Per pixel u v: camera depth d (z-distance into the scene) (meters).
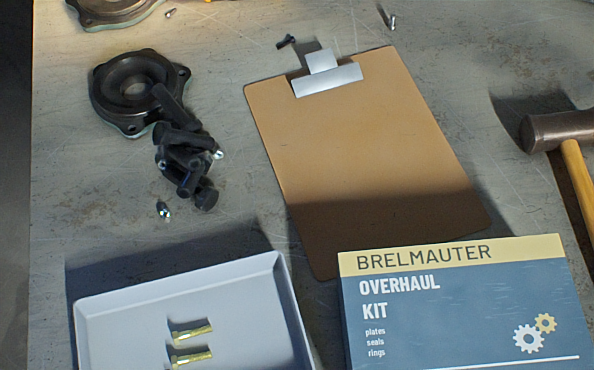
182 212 0.912
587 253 0.865
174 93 0.988
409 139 0.959
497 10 1.088
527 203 0.905
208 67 1.043
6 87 2.118
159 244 0.888
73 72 1.046
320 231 0.888
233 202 0.918
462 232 0.881
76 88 1.029
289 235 0.890
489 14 1.084
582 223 0.887
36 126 0.994
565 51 1.040
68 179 0.945
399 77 1.018
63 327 0.833
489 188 0.918
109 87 1.003
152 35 1.081
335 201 0.910
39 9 1.118
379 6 1.100
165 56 1.057
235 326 0.825
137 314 0.836
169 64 1.009
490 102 0.993
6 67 2.160
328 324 0.826
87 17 1.089
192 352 0.809
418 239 0.878
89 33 1.087
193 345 0.814
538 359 0.705
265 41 1.068
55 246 0.891
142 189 0.933
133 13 1.084
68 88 1.029
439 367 0.704
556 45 1.047
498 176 0.928
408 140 0.958
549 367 0.700
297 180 0.929
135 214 0.913
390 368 0.704
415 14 1.089
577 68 1.022
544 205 0.903
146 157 0.960
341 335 0.818
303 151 0.954
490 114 0.982
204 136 0.948
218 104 1.006
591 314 0.823
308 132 0.970
